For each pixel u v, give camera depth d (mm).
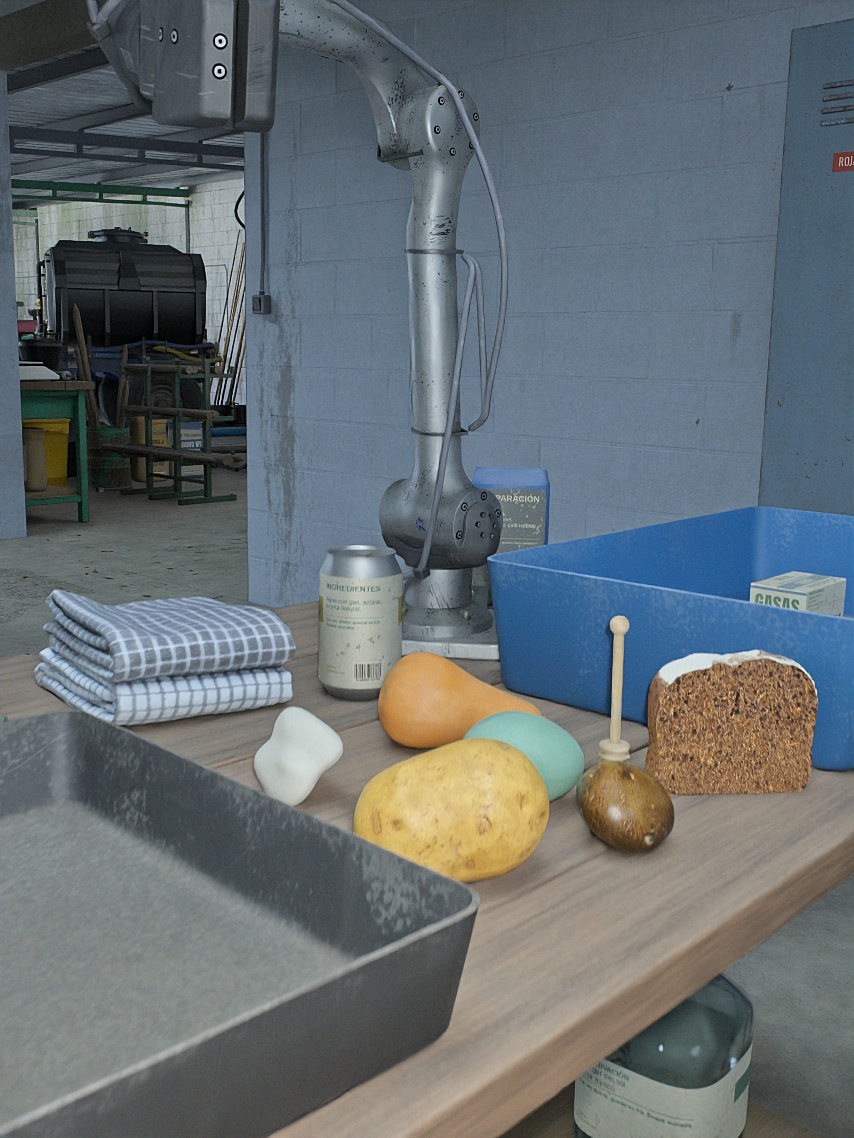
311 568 4704
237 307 17366
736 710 731
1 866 610
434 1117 423
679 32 3311
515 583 921
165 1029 467
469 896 467
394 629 919
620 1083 1134
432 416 1064
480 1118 443
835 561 1250
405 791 581
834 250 2575
